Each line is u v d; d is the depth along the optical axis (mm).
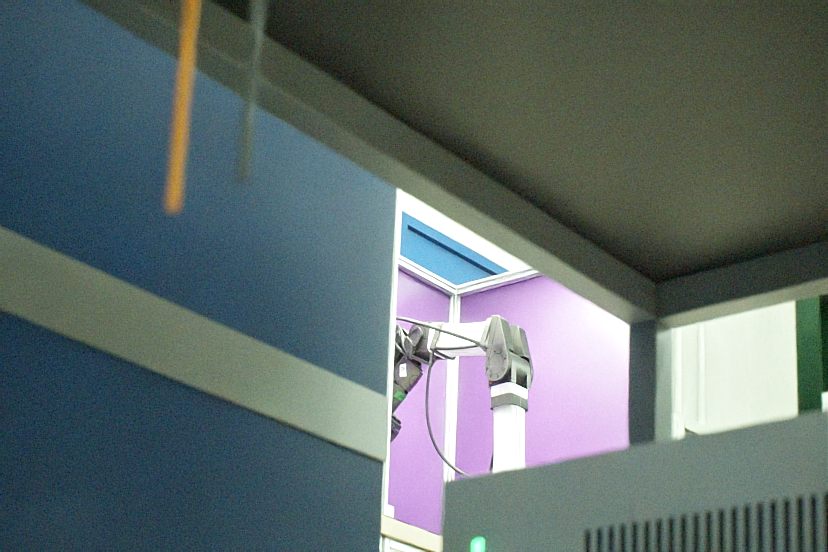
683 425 5997
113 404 1480
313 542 1648
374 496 1729
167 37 1354
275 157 1698
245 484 1589
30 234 1439
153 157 1567
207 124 1630
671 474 1158
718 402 6523
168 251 1562
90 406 1459
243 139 690
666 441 1168
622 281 1818
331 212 1750
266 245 1666
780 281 1767
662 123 1531
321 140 1508
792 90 1461
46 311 1435
